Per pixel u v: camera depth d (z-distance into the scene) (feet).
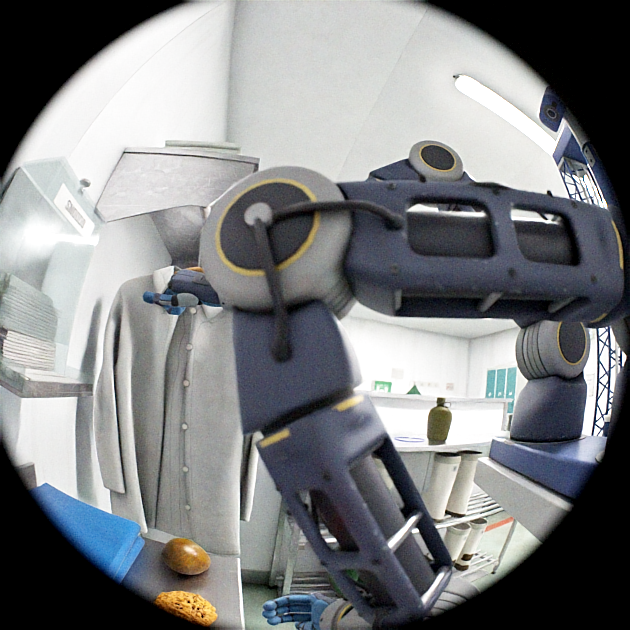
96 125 1.490
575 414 0.871
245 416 0.531
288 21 3.008
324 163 6.787
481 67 3.032
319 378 0.509
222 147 2.501
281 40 3.442
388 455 0.571
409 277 0.500
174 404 2.335
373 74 3.987
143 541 1.158
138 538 1.141
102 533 0.914
